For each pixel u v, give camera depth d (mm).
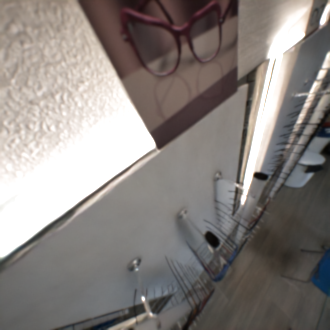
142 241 294
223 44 220
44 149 179
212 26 194
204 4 173
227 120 315
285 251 1508
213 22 192
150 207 260
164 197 278
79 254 194
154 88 173
